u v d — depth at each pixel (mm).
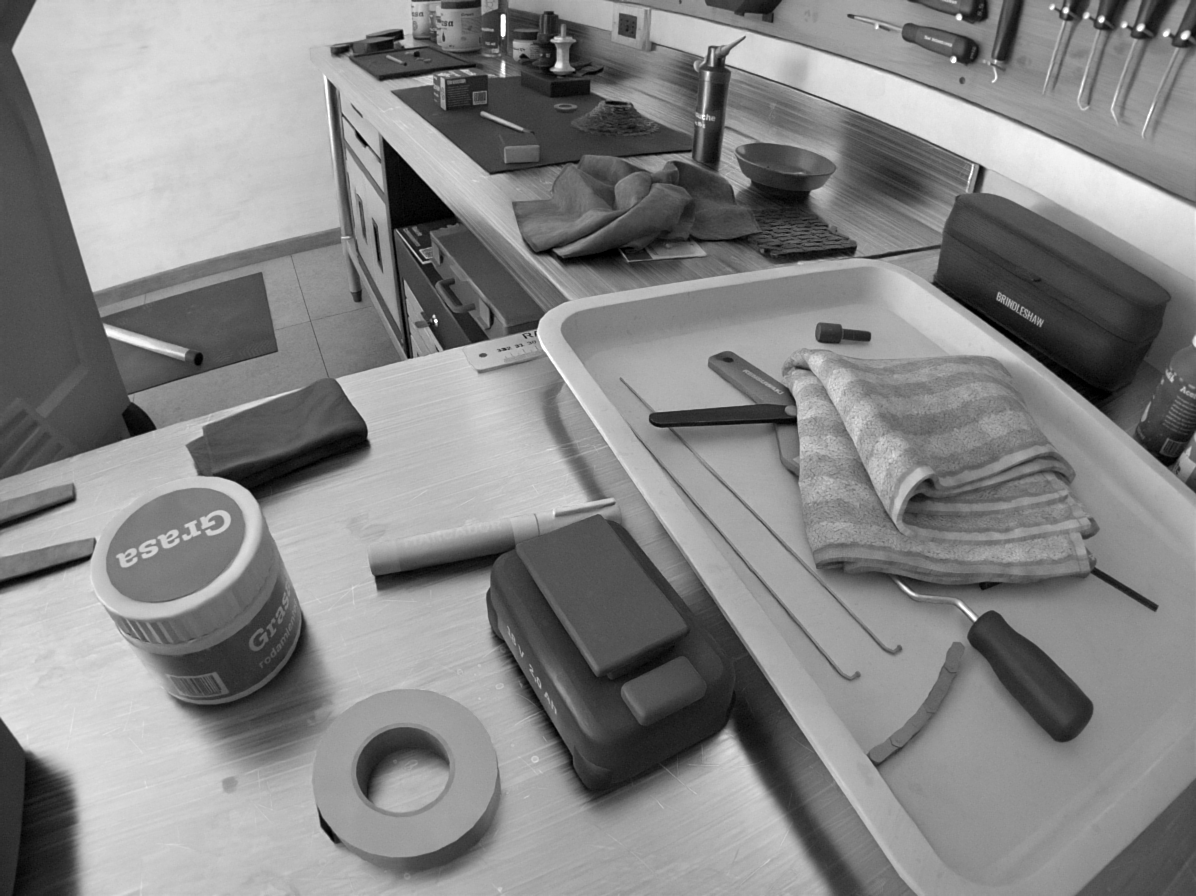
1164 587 354
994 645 307
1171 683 301
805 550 375
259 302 2298
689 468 423
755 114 997
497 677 312
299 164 2420
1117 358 503
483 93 1088
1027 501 372
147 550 265
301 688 299
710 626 340
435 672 312
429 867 240
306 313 2251
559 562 298
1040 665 286
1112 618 337
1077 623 336
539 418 460
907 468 354
